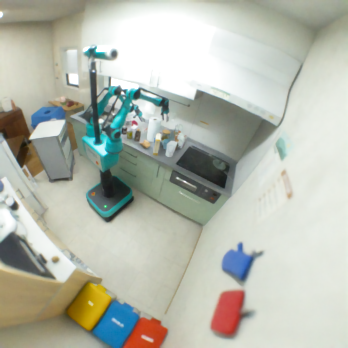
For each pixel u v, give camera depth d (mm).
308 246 289
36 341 239
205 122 1714
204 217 1811
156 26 958
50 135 1392
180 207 1906
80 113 1943
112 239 1592
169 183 1715
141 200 2105
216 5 699
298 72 754
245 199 994
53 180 1865
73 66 2013
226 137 1705
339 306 111
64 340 381
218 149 1852
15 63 1390
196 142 1925
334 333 81
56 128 1511
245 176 1236
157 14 896
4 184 798
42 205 1450
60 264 620
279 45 707
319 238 265
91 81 808
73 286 678
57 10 1013
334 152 316
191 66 1098
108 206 1648
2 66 1193
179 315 813
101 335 592
